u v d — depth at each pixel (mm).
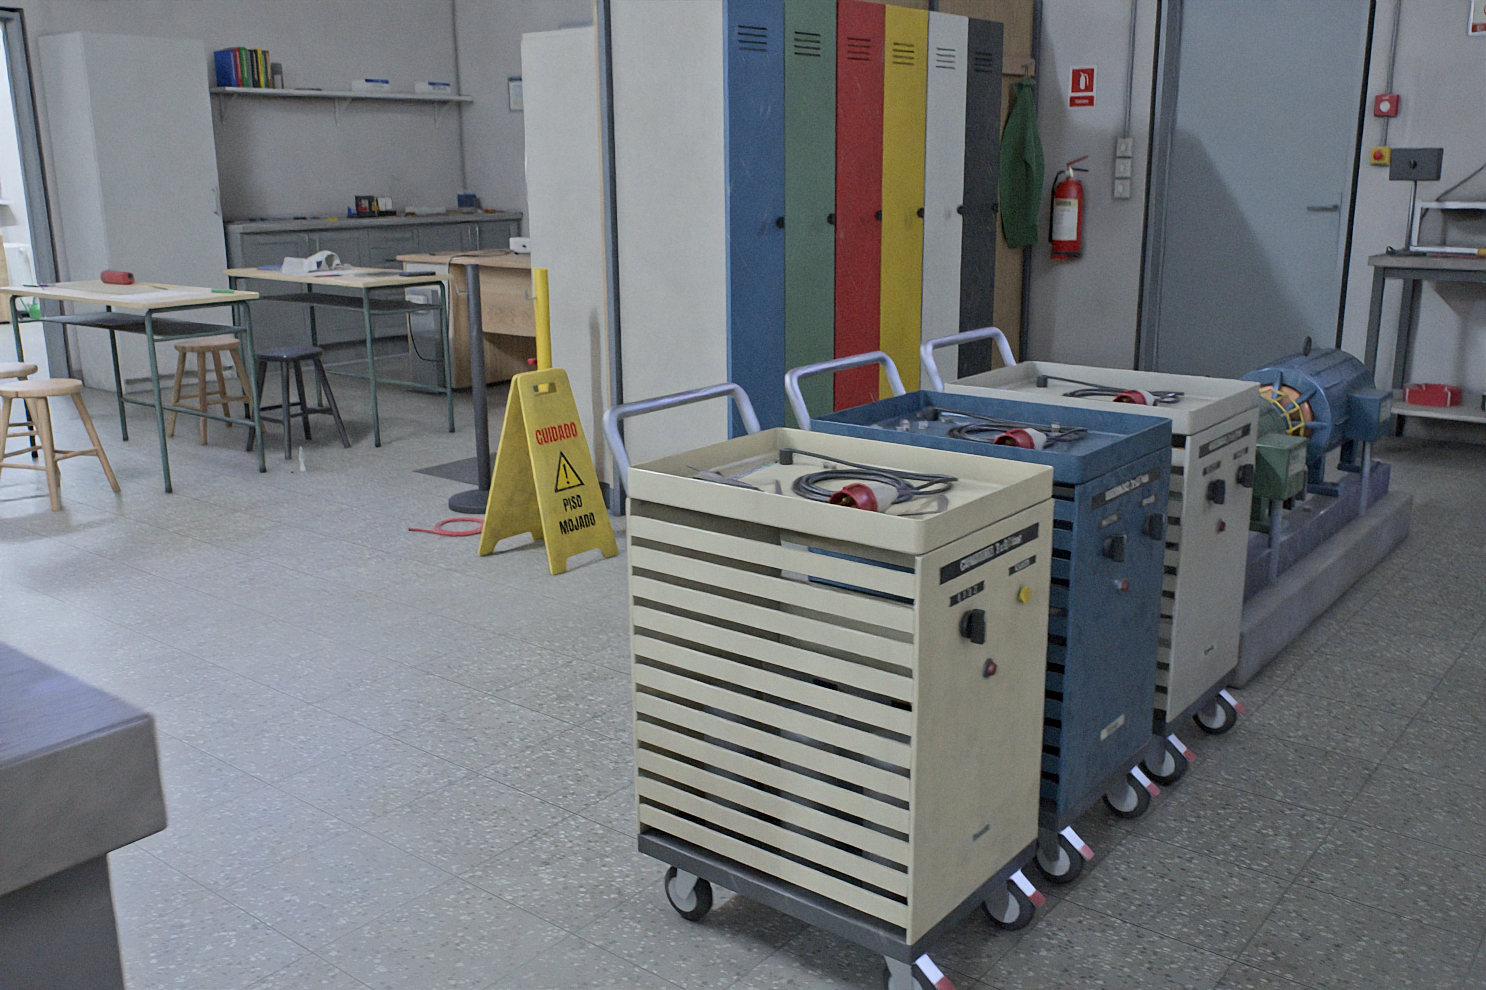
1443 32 5671
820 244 4690
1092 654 2280
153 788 1020
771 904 2066
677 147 4351
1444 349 5911
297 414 5837
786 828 2119
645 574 2141
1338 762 2817
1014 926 2194
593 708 3131
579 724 3043
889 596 2411
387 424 6564
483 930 2230
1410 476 5310
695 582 2245
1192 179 6596
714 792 2095
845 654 2376
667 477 2023
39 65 7345
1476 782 2722
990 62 5433
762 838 2049
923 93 5071
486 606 3858
